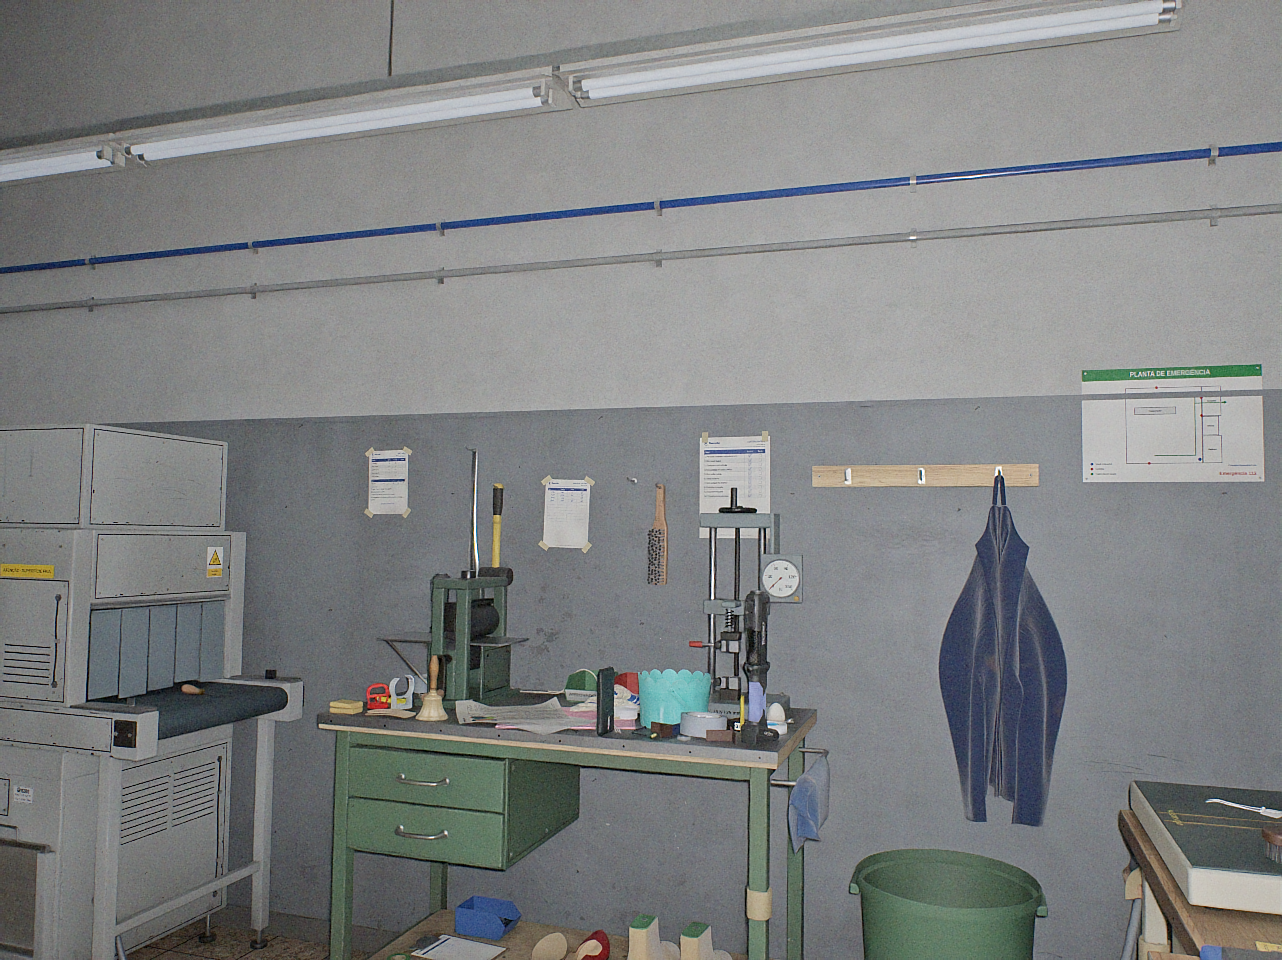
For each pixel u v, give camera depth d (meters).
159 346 3.636
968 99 2.772
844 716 2.778
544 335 3.143
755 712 2.285
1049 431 2.653
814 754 2.797
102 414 3.704
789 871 2.701
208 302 3.577
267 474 3.448
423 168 3.323
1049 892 2.584
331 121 2.923
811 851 2.784
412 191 3.331
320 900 3.278
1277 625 2.456
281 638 3.389
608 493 3.042
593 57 2.674
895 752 2.728
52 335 3.808
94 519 2.830
